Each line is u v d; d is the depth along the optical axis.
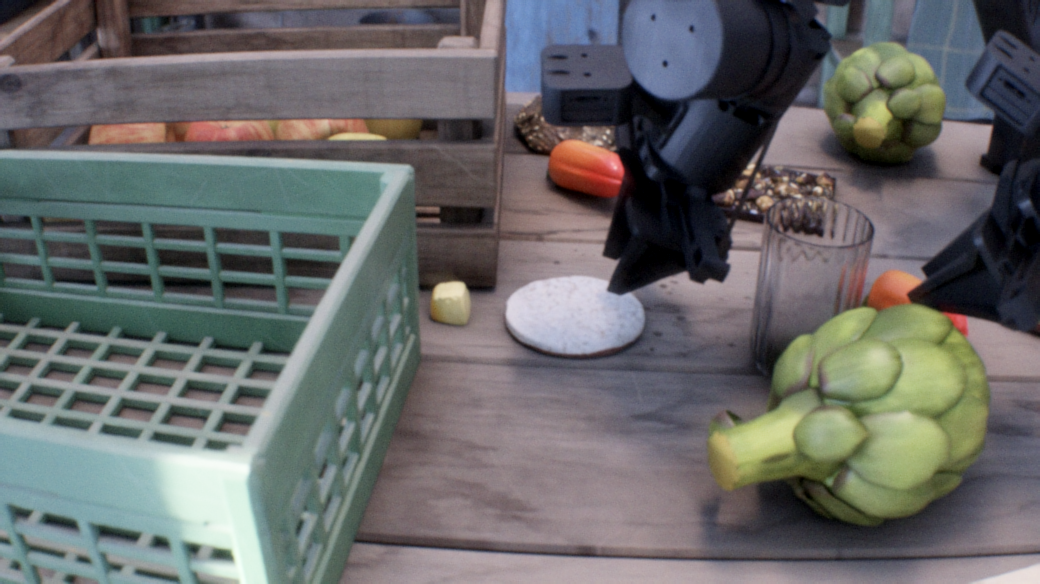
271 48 0.889
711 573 0.482
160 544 0.489
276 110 0.637
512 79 2.909
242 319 0.629
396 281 0.568
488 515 0.518
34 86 0.626
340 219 0.584
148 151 0.652
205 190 0.585
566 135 0.900
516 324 0.655
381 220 0.512
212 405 0.577
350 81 0.627
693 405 0.598
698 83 0.470
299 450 0.402
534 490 0.535
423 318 0.676
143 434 0.552
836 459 0.451
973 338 0.661
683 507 0.523
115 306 0.639
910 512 0.463
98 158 0.584
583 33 2.824
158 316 0.637
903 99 0.835
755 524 0.511
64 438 0.358
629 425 0.582
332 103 0.635
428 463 0.552
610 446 0.566
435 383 0.615
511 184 0.853
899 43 2.990
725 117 0.537
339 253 0.598
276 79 0.626
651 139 0.577
